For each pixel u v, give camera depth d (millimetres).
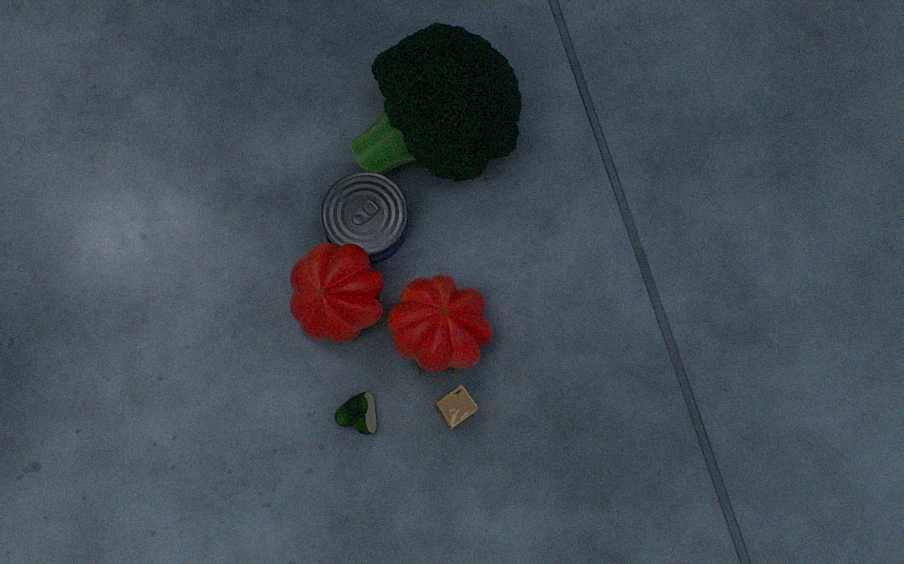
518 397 909
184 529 870
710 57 1011
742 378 918
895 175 978
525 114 989
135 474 883
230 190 960
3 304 924
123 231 946
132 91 987
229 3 1017
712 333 930
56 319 921
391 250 925
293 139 976
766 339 929
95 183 959
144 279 933
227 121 980
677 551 874
